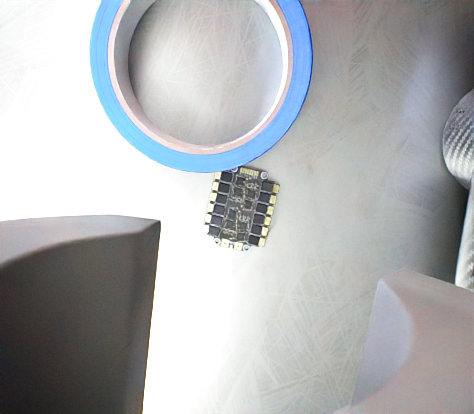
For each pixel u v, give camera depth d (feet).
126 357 0.287
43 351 0.211
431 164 0.747
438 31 0.707
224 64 0.723
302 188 0.759
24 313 0.191
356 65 0.719
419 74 0.720
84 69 0.729
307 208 0.765
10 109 0.744
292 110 0.657
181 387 0.835
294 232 0.774
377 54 0.716
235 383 0.831
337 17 0.706
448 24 0.705
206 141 0.747
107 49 0.646
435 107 0.729
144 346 0.353
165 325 0.812
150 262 0.323
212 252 0.784
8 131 0.751
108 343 0.263
